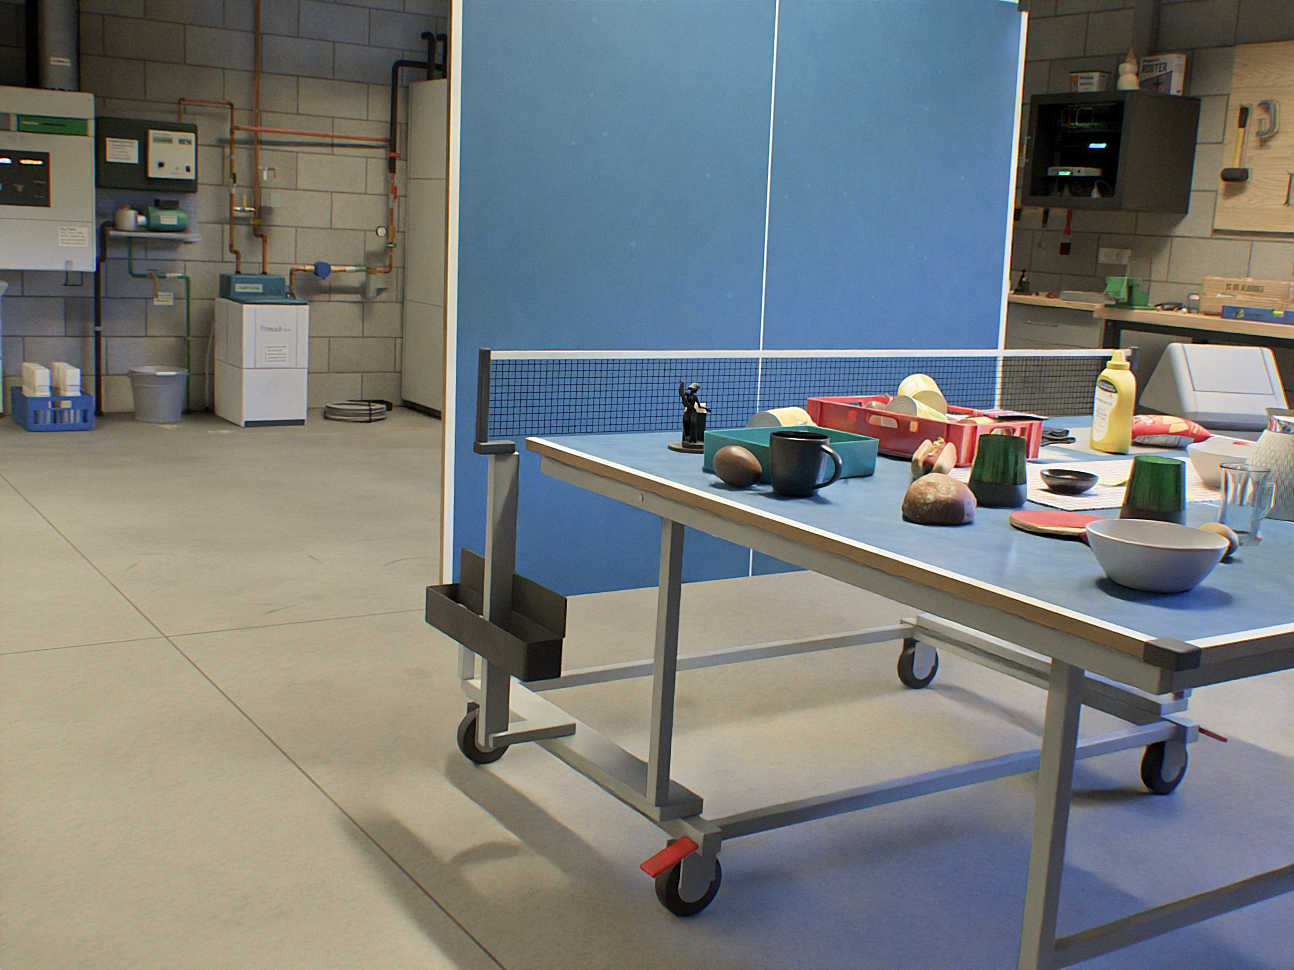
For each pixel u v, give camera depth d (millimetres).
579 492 3029
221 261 7773
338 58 7923
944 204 3469
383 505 5662
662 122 3012
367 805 2834
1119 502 2237
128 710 3278
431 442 7239
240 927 2334
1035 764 2843
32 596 4143
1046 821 1768
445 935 2345
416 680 3597
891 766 3196
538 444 2529
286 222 7926
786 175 3204
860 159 3311
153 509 5362
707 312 3140
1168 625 1543
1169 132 6193
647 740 3272
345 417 7737
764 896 2543
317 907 2414
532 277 2899
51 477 5845
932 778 2693
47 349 7377
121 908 2374
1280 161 5949
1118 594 1667
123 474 5989
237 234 7794
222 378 7617
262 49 7695
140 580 4377
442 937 2338
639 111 2978
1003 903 2568
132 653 3683
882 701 3635
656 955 2319
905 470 2448
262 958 2243
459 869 2582
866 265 3364
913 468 2327
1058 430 2912
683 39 3011
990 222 3560
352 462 6560
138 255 7537
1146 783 3112
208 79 7572
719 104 3082
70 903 2381
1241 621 1577
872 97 3304
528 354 2547
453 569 2894
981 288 3574
